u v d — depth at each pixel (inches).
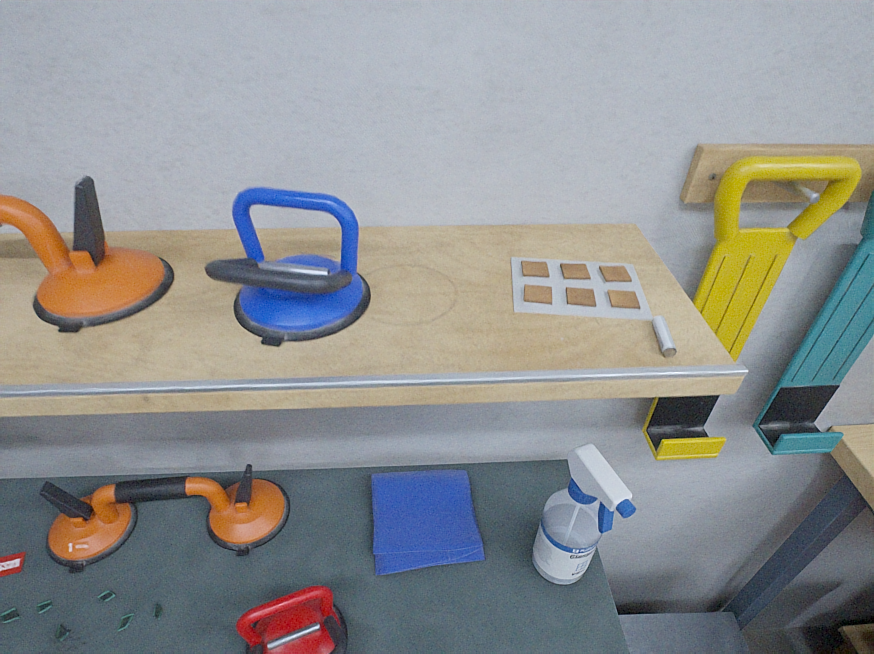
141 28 17.51
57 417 29.46
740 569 47.49
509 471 32.80
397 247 21.48
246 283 15.40
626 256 21.27
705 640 40.07
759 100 20.28
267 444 32.02
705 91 19.95
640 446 34.36
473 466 33.04
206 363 16.14
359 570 27.86
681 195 22.53
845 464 32.91
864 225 22.52
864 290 24.76
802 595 52.41
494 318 18.06
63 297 17.39
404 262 20.63
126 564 27.81
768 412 29.90
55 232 17.56
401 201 22.19
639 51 18.90
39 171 20.42
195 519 29.90
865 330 26.42
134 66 18.25
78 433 30.43
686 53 19.03
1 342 16.70
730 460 36.05
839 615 56.82
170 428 30.59
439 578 27.61
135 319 17.70
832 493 35.95
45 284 17.98
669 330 17.73
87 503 28.57
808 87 20.05
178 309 18.15
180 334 17.15
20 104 18.79
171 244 21.40
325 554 28.50
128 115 19.29
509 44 18.52
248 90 18.99
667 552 44.38
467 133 20.49
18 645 24.65
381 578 27.56
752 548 44.91
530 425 32.28
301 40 18.06
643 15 18.16
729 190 20.49
